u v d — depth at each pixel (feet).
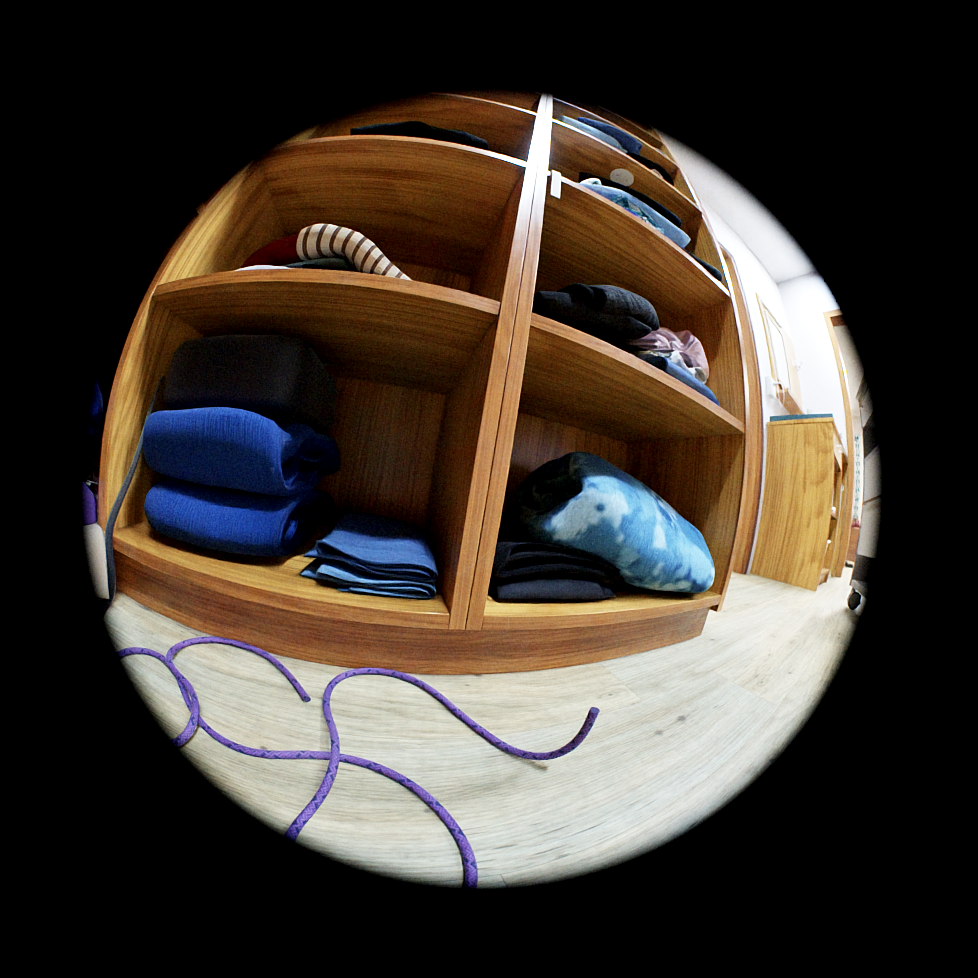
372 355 1.508
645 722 0.784
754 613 1.866
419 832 0.341
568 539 1.344
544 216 1.343
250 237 1.066
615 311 1.196
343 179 1.016
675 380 1.230
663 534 1.339
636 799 0.427
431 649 1.038
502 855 0.289
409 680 0.959
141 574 0.665
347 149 0.762
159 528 0.736
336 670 0.917
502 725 0.798
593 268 1.753
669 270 1.483
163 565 0.667
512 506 2.387
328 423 1.561
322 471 1.678
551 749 0.687
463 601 0.992
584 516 1.292
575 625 1.129
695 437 1.890
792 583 2.851
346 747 0.569
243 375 0.886
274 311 0.966
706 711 0.770
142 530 0.762
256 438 0.851
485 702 0.918
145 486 0.857
